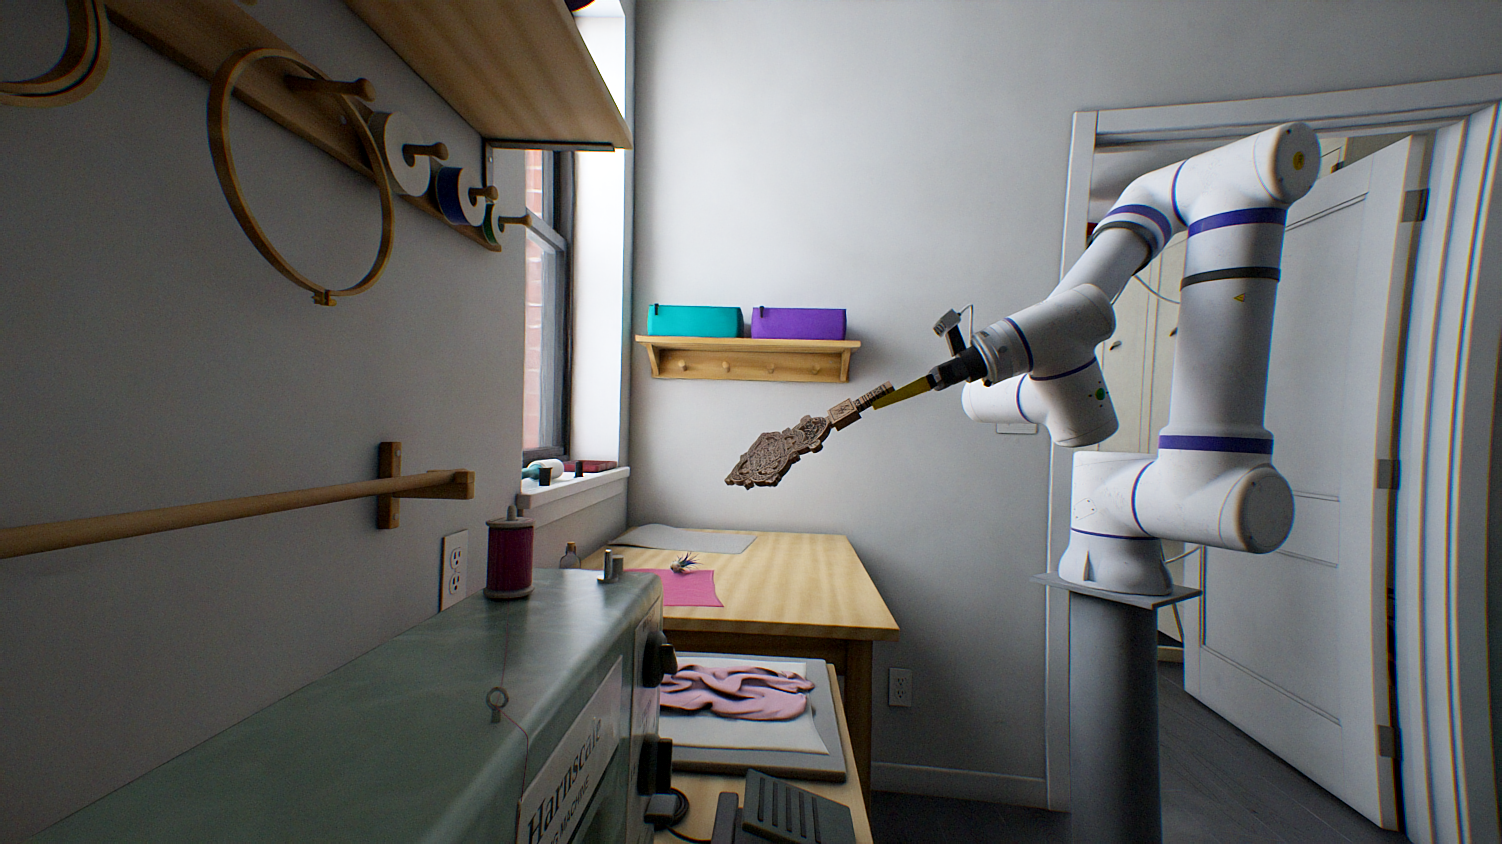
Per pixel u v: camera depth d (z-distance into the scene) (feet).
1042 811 6.684
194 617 1.970
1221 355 4.041
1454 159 6.644
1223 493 3.931
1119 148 6.814
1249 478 3.901
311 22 2.382
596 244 6.520
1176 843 6.413
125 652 1.804
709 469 6.915
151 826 0.601
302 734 0.741
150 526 1.496
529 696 0.827
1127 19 6.605
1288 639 8.054
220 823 0.598
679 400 6.923
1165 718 9.030
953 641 6.787
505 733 0.734
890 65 6.740
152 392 1.825
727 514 6.910
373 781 0.648
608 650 1.052
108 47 1.597
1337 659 7.387
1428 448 6.667
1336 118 6.516
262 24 2.185
